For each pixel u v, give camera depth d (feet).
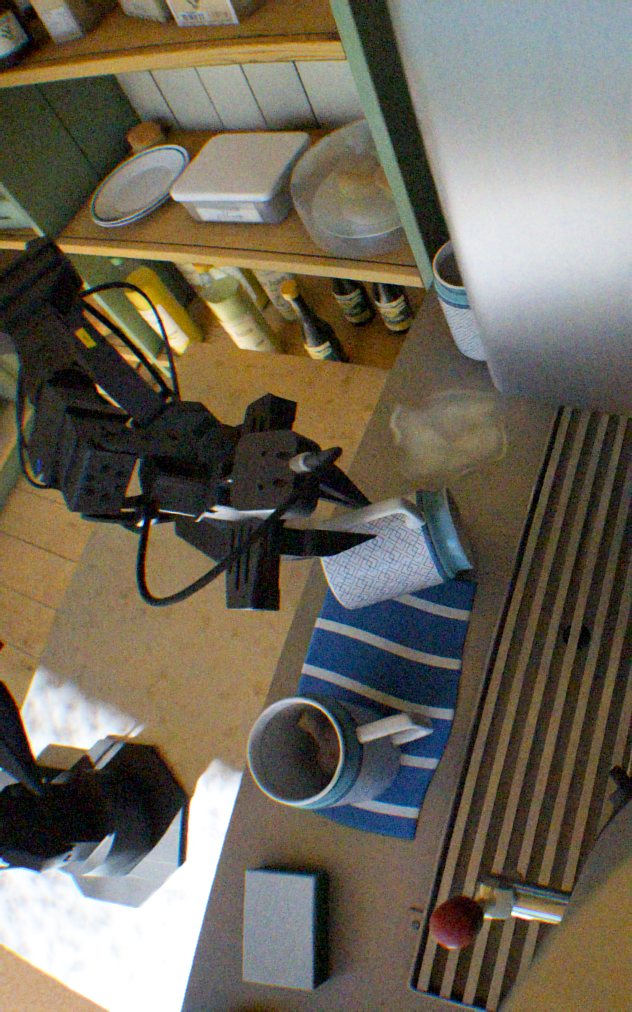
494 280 0.756
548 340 0.845
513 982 1.378
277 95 3.076
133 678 2.299
